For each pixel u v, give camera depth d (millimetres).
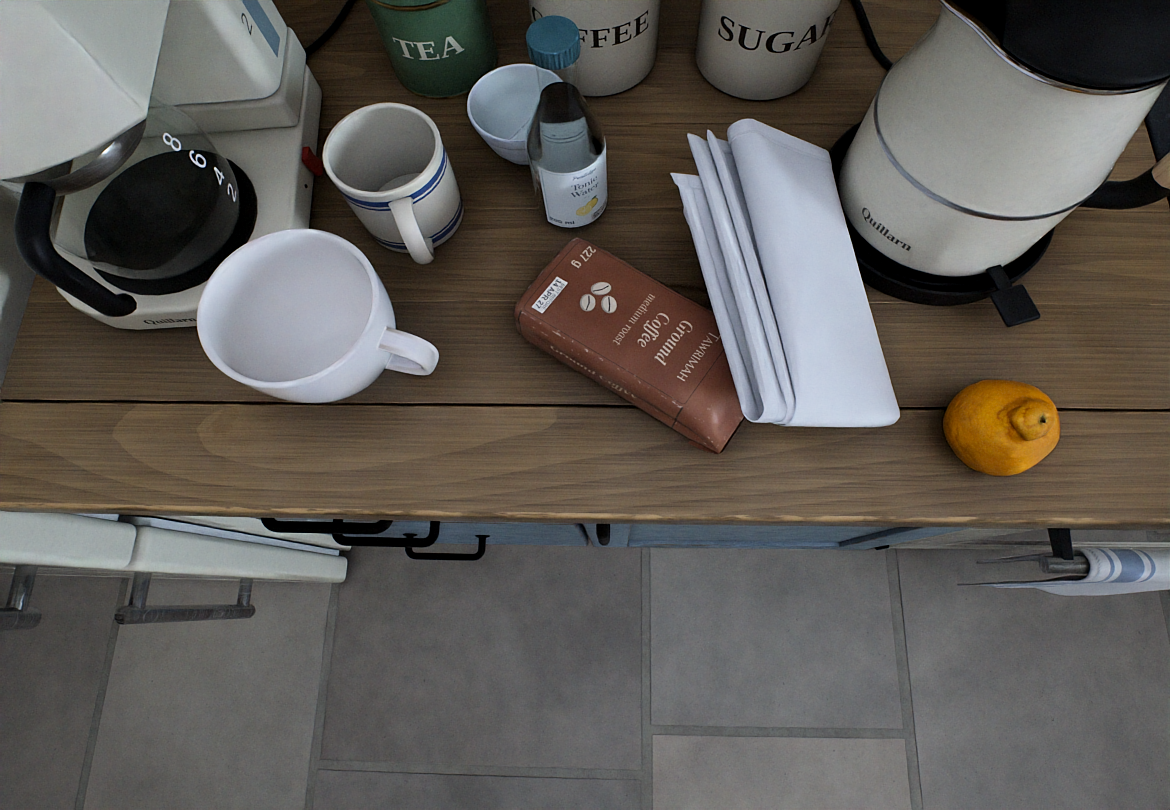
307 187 583
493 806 1259
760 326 456
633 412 532
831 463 515
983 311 549
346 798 1270
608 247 577
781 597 1360
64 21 314
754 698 1304
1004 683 1298
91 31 332
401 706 1317
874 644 1328
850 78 625
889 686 1304
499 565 1396
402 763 1287
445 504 514
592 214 559
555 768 1278
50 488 526
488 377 544
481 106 567
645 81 630
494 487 517
